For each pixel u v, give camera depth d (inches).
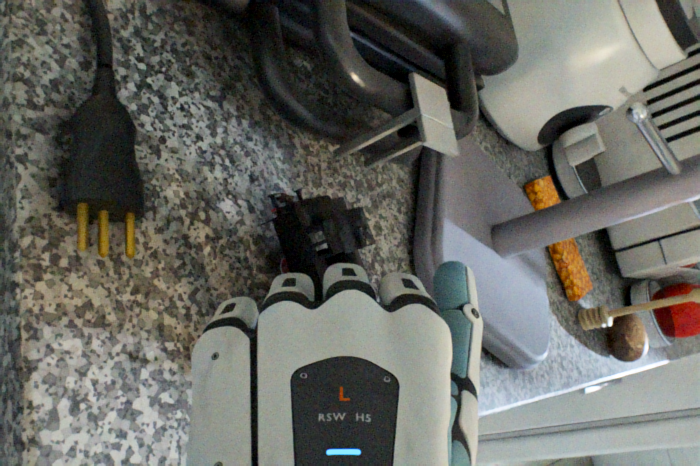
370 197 15.73
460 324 8.69
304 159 14.21
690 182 15.03
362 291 7.78
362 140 12.96
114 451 8.92
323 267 11.68
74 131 9.62
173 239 10.82
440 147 12.24
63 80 10.15
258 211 12.59
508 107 21.63
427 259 15.84
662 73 27.07
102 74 10.18
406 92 12.36
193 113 12.08
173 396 9.89
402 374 6.89
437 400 6.72
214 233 11.55
